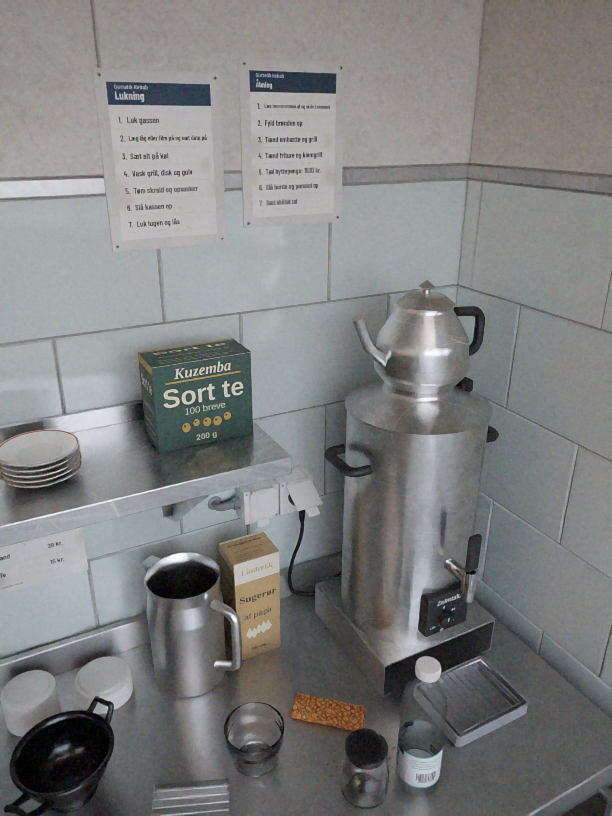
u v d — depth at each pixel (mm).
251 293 1104
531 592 1275
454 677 1158
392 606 1112
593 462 1085
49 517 820
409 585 1088
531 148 1080
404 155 1145
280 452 973
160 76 918
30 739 958
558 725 1072
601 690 1161
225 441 1005
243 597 1143
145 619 1212
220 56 948
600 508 1090
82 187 925
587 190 1005
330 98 1043
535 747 1034
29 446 906
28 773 942
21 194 893
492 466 1308
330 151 1075
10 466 861
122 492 867
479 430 1014
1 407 981
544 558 1226
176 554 1142
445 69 1122
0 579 1074
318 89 1028
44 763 971
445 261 1269
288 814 933
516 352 1194
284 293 1133
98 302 992
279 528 1315
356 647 1178
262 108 999
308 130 1045
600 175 980
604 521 1087
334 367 1237
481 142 1175
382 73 1072
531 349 1160
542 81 1037
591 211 1001
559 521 1176
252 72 973
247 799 954
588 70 962
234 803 948
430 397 1019
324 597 1263
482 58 1137
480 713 1089
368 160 1116
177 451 975
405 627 1123
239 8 937
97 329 1006
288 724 1072
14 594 1099
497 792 965
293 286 1136
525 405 1198
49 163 895
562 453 1140
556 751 1028
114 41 880
